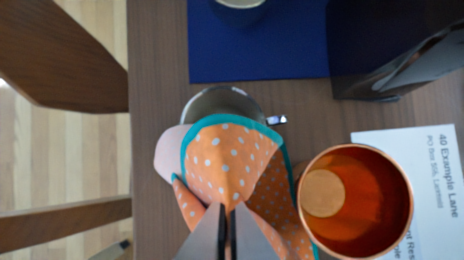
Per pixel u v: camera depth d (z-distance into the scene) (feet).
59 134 3.705
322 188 1.083
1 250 0.942
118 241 3.549
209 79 1.168
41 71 1.190
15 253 3.555
